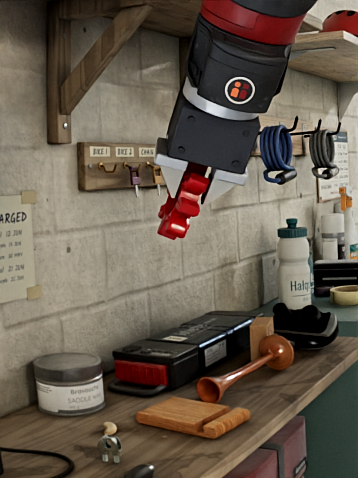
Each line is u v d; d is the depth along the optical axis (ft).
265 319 3.945
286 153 5.551
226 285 5.008
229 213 5.147
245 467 3.342
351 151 8.046
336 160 7.454
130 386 3.391
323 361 3.821
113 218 3.834
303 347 4.108
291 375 3.572
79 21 3.677
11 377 2.938
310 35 5.079
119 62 4.005
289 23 1.893
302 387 3.354
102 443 2.388
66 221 3.456
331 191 7.236
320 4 7.403
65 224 3.446
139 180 3.887
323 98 7.272
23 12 3.264
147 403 3.124
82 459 2.404
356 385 4.769
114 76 3.950
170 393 3.286
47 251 3.295
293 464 3.789
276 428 2.909
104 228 3.748
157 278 4.187
